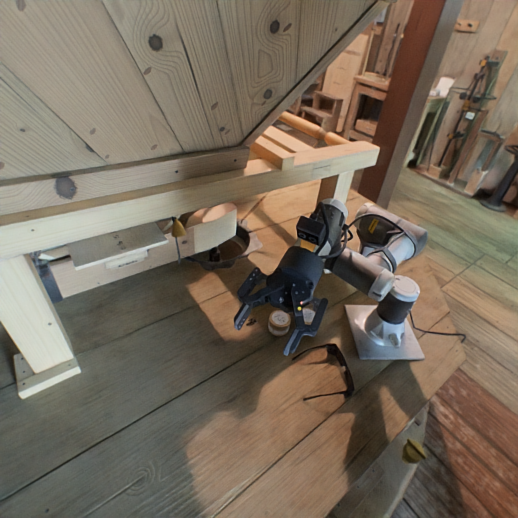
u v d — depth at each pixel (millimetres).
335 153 1055
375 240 802
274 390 820
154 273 1107
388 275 582
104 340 873
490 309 2062
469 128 3545
